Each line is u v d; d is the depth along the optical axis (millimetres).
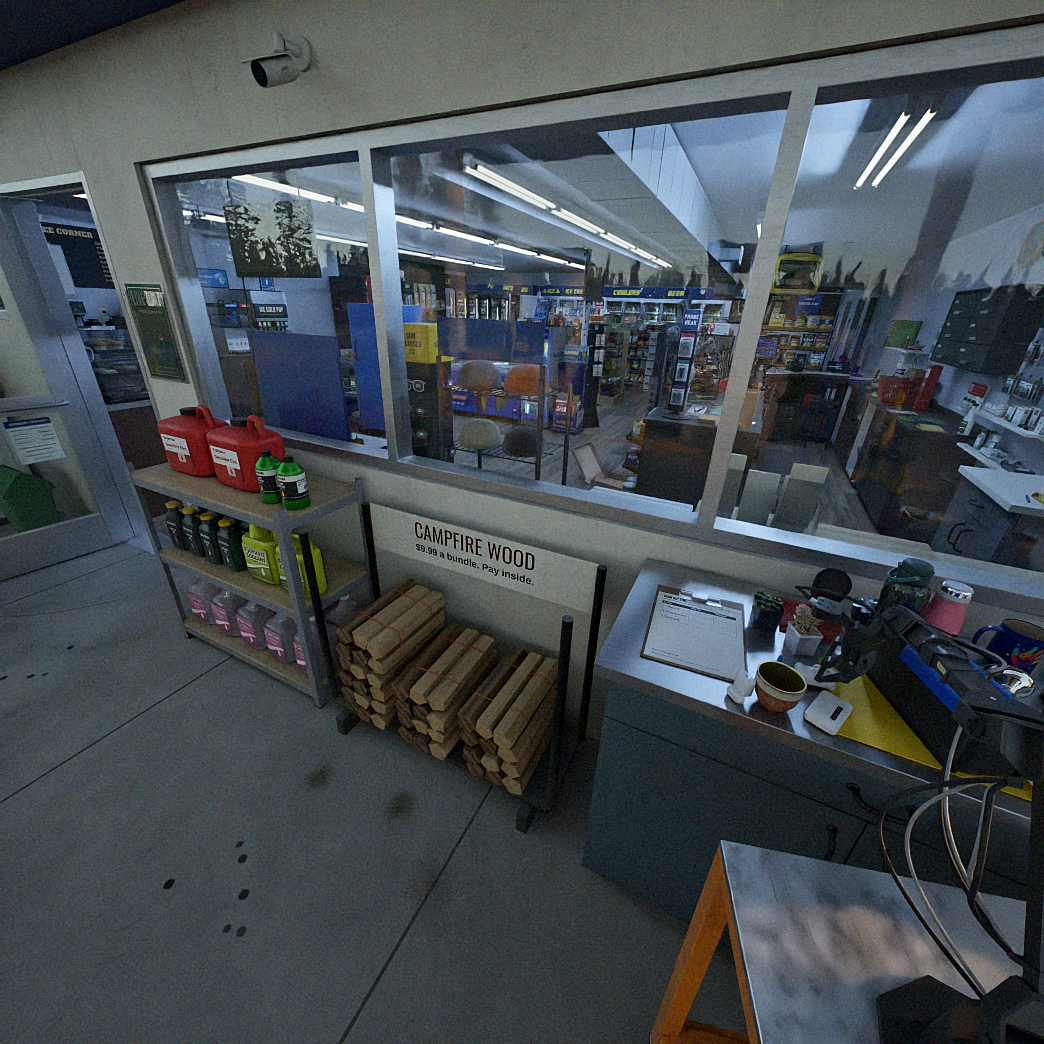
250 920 1311
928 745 832
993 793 503
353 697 1761
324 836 1523
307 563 1619
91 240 5177
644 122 1146
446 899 1373
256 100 1511
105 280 5358
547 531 1626
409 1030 1124
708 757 1021
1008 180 2779
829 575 1055
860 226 4306
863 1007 573
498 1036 1120
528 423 6859
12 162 2241
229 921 1308
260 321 6518
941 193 3110
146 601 2649
